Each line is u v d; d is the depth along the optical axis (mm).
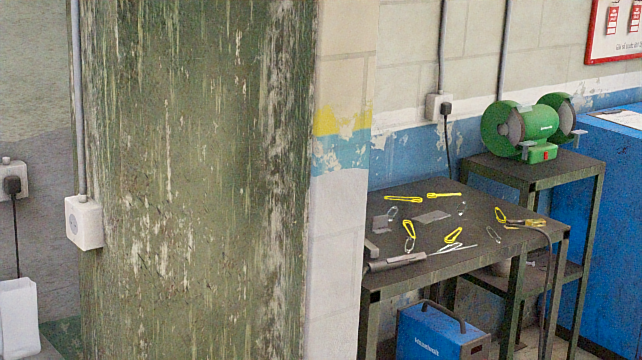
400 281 2182
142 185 1726
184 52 1699
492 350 3464
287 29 1823
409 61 2790
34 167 2107
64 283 2247
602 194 3291
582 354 3460
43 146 2106
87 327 1822
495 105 2904
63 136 2131
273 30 1815
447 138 3007
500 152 2921
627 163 3181
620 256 3271
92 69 1578
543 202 3473
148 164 1721
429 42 2821
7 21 1966
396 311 3100
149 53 1653
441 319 2805
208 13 1708
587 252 3124
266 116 1867
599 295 3378
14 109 2035
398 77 2780
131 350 1821
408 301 3126
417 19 2759
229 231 1893
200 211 1831
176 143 1747
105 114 1564
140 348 1834
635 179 3165
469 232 2513
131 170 1701
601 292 3368
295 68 1824
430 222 2572
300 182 1878
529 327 3661
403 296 3100
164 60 1677
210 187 1829
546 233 2515
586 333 3458
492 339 3524
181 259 1835
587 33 3339
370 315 2149
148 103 1682
